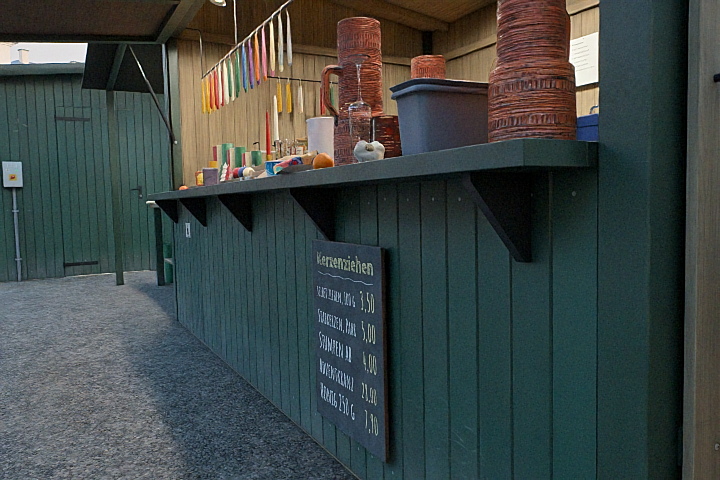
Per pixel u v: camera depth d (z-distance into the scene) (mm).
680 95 803
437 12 4462
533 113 897
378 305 1405
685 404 817
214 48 4002
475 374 1136
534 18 902
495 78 941
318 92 4420
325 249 1660
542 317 970
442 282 1215
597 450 878
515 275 1021
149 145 6934
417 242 1291
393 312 1399
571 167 847
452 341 1196
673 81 794
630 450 826
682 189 816
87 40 3452
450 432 1225
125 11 3102
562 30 918
